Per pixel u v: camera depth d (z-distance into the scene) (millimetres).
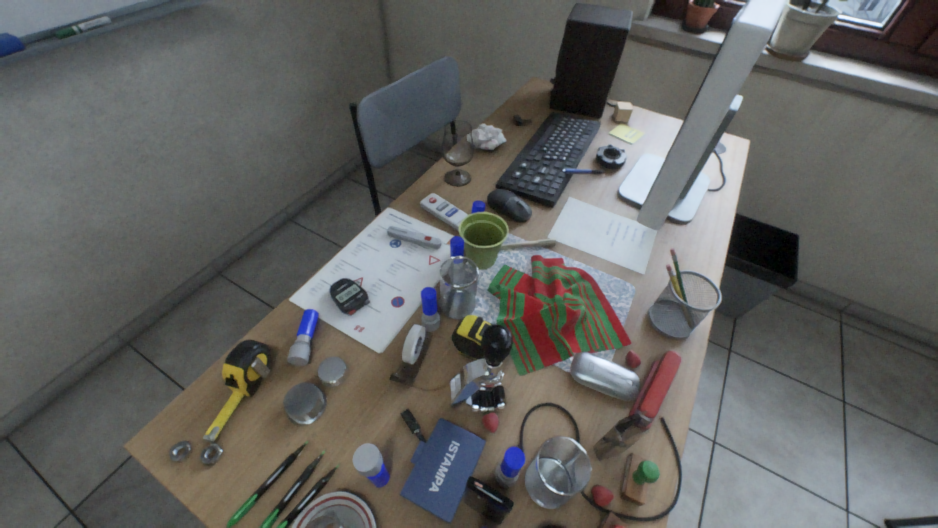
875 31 1155
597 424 592
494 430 567
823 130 1299
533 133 1104
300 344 625
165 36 1167
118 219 1262
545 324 676
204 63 1292
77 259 1208
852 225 1438
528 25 1568
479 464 551
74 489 1147
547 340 677
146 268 1406
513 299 709
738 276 1462
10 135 971
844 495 1210
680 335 682
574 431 584
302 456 549
